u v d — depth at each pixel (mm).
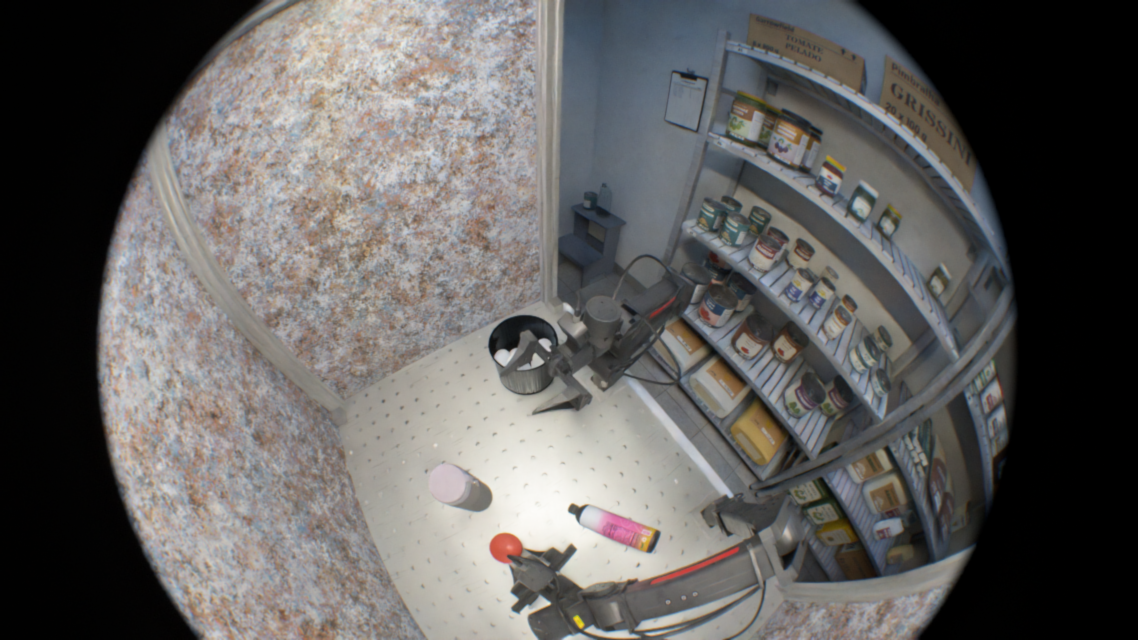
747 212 1099
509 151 514
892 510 521
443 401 743
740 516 345
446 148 436
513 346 831
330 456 547
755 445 1185
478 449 672
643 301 586
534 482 631
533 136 512
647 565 512
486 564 512
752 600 415
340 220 407
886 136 264
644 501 603
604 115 1468
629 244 1996
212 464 161
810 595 300
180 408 125
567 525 574
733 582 204
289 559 220
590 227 2289
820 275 817
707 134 711
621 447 683
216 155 122
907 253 441
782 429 1201
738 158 946
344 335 588
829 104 411
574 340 445
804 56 254
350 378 688
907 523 404
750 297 1197
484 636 403
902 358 577
